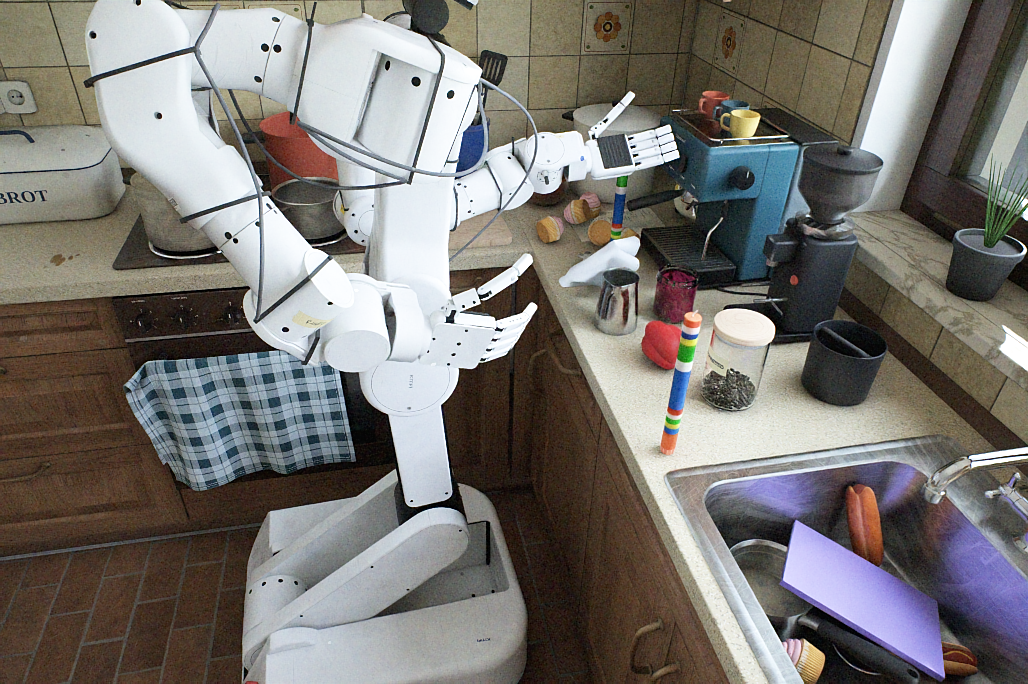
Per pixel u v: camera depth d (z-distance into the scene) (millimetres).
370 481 2035
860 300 1473
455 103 763
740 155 1385
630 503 1244
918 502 1116
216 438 1723
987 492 1010
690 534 989
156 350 1642
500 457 2087
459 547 1413
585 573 1602
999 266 1171
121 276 1539
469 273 1724
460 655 1395
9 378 1633
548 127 2159
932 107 1423
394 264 1057
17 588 1934
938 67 1377
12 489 1806
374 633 1429
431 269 1073
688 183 1454
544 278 1602
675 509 1027
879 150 1454
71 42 1785
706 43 2017
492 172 1345
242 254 748
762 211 1470
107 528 1936
